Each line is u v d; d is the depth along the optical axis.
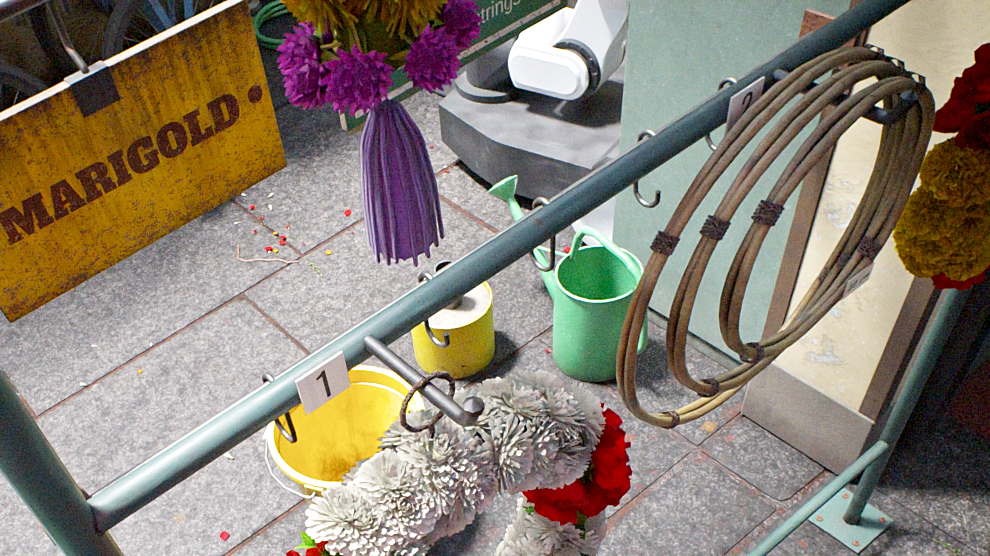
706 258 0.602
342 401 1.720
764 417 1.733
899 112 0.555
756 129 0.584
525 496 0.655
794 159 0.569
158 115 0.713
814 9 1.280
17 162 0.667
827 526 1.602
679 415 0.786
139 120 0.706
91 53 2.949
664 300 1.890
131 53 0.673
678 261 1.790
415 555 0.525
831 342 1.504
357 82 0.317
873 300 1.391
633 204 1.801
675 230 0.604
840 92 0.577
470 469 0.516
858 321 1.436
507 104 2.254
